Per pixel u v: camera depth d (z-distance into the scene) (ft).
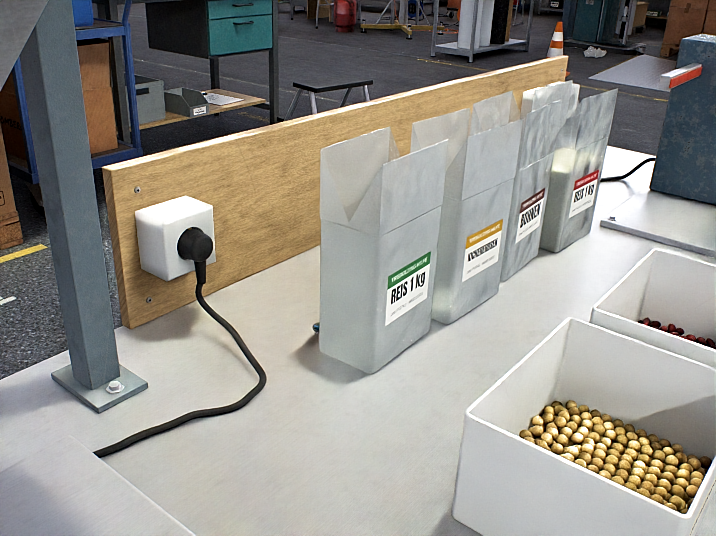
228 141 2.810
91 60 9.887
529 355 1.984
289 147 3.104
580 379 2.237
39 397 2.303
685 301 2.695
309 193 3.311
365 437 2.184
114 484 1.580
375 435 2.195
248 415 2.262
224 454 2.090
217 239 2.928
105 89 10.260
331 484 1.992
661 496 1.898
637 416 2.148
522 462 1.664
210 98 14.653
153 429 2.144
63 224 2.047
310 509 1.902
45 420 2.197
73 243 2.086
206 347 2.618
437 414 2.301
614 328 2.221
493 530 1.800
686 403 2.031
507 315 2.919
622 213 3.951
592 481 1.552
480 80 4.267
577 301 3.052
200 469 2.027
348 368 2.526
